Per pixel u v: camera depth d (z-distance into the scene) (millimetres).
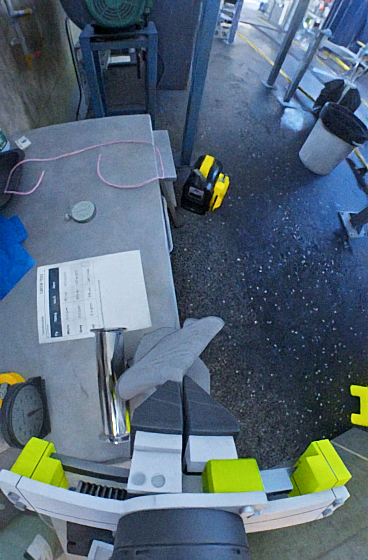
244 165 1689
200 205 1377
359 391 1072
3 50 473
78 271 350
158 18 835
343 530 406
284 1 5867
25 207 383
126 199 411
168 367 148
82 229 379
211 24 658
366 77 4161
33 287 332
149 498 54
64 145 453
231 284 1310
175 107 1911
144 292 351
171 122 1804
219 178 1264
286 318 1271
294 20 1526
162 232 393
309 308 1310
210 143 1743
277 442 1001
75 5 676
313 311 1306
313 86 2751
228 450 79
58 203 394
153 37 738
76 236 373
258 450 979
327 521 470
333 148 1462
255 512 52
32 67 696
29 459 67
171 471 70
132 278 357
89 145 457
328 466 67
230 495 55
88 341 315
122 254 369
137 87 2018
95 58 937
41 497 51
